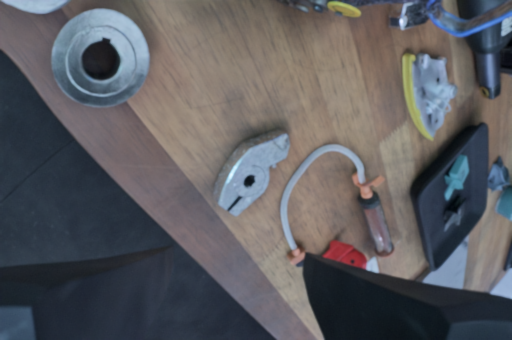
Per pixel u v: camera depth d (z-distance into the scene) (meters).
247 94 0.219
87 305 0.062
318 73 0.241
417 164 0.358
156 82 0.187
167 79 0.189
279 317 0.349
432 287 0.071
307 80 0.238
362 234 0.362
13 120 0.808
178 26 0.180
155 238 1.205
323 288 0.104
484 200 0.460
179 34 0.182
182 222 0.236
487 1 0.253
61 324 0.052
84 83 0.146
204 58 0.194
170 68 0.187
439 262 0.466
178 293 1.375
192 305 1.446
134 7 0.164
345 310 0.089
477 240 0.591
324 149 0.277
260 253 0.291
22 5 0.127
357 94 0.269
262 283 0.310
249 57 0.208
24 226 0.937
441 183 0.401
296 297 0.349
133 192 0.207
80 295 0.059
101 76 0.161
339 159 0.291
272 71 0.221
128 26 0.155
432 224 0.436
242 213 0.261
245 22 0.198
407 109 0.310
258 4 0.197
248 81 0.215
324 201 0.306
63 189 0.966
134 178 0.204
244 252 0.280
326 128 0.268
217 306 1.531
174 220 0.231
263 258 0.296
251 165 0.225
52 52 0.141
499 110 0.423
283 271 0.319
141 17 0.168
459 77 0.335
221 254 0.268
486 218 0.569
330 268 0.099
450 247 0.472
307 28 0.220
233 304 1.582
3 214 0.886
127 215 1.111
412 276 0.483
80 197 1.004
